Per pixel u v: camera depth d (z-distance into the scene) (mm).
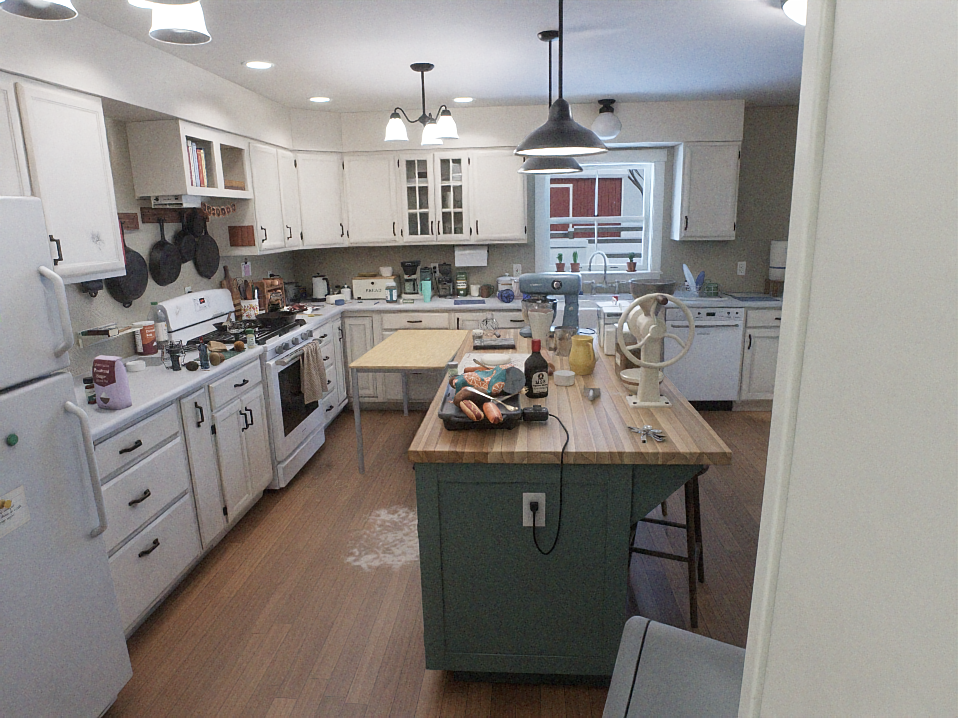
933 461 151
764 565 252
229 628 2373
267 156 4115
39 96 2130
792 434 235
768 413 4787
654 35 2861
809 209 214
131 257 3041
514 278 5036
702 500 3362
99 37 2432
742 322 4603
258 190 3962
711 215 4730
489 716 1926
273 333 3553
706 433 1893
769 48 3097
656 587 2584
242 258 4422
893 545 168
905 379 163
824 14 199
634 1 2394
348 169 4845
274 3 2318
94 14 2340
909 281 161
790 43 3003
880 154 173
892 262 168
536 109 4629
